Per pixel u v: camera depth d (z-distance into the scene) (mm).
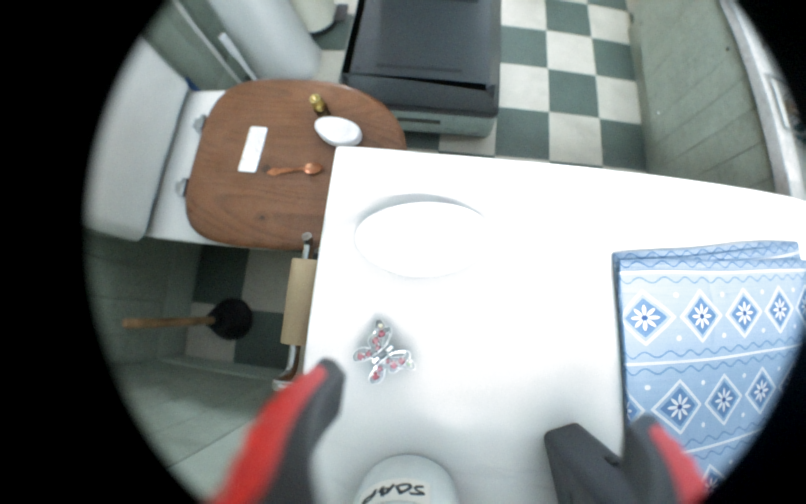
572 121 1178
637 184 266
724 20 720
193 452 391
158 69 571
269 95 649
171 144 663
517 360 232
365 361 227
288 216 596
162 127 615
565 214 257
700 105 849
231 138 624
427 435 218
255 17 869
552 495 212
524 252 249
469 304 239
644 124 1172
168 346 869
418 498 159
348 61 881
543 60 1231
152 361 794
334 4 1181
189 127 678
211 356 949
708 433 215
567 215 257
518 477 214
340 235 245
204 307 979
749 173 678
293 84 658
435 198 255
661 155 1032
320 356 226
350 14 1241
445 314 237
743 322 235
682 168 926
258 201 599
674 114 968
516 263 247
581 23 1285
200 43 888
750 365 230
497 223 253
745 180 691
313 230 594
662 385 224
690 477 53
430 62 890
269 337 972
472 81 883
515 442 220
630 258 248
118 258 687
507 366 231
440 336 233
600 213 259
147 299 793
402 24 916
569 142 1159
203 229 585
